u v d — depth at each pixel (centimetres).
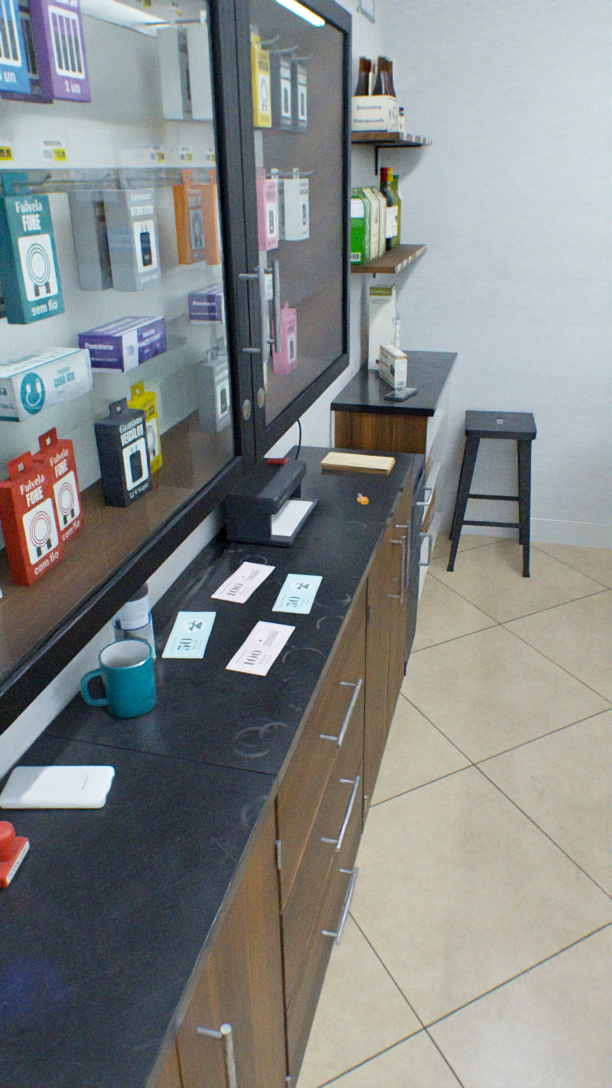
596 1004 170.3
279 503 170.9
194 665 132.2
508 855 207.3
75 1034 75.9
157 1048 74.6
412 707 264.5
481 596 332.0
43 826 100.1
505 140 312.4
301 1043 146.4
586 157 307.9
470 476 335.6
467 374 355.3
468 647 297.1
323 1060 160.3
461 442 369.5
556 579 344.8
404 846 210.5
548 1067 158.5
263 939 110.3
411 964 179.3
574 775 234.1
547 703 265.6
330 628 142.3
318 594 153.7
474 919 189.8
